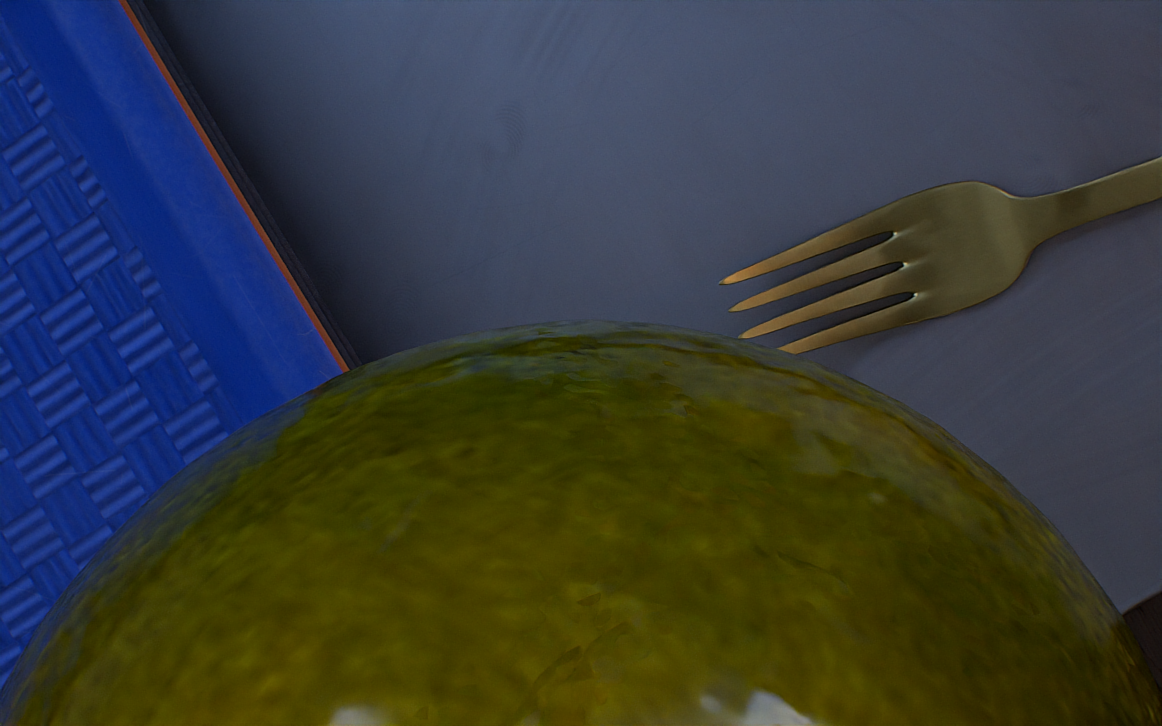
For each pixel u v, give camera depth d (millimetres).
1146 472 412
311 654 75
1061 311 410
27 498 423
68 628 86
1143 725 86
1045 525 94
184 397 416
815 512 81
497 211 423
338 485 83
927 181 411
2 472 423
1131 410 411
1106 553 415
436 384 90
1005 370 413
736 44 413
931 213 410
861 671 75
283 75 426
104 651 82
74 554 423
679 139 417
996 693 78
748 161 415
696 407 86
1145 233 406
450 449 83
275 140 428
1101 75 404
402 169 425
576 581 76
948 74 408
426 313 428
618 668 73
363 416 88
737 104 414
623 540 78
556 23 417
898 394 417
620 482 80
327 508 82
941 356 415
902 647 77
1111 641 88
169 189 390
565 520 78
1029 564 87
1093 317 410
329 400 92
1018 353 413
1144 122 404
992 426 415
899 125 411
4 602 427
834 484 83
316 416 91
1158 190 401
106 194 412
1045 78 406
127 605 83
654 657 73
